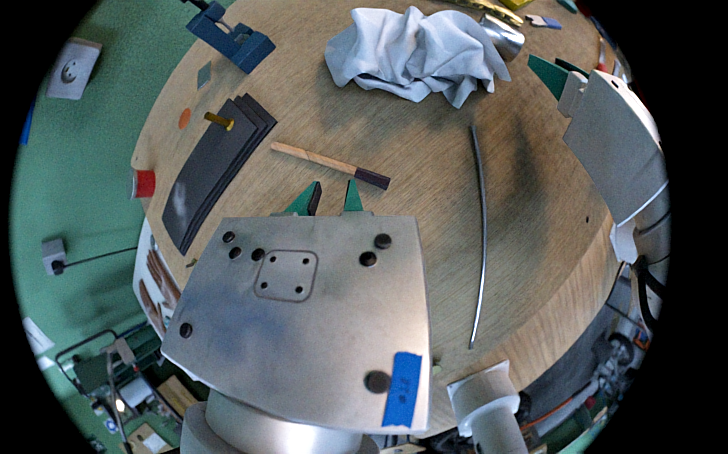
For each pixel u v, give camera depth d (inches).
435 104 5.55
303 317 2.04
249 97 6.74
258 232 3.08
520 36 2.67
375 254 2.50
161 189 9.32
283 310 2.13
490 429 4.78
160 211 9.59
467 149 5.55
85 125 4.18
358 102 6.15
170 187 9.01
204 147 6.85
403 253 2.44
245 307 2.19
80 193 6.52
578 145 2.05
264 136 6.97
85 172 6.27
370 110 6.11
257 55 6.18
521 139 4.87
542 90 4.01
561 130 4.09
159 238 10.01
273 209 7.46
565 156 4.25
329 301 2.15
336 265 2.47
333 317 2.01
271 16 6.16
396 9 4.95
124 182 11.39
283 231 3.01
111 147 7.84
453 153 5.70
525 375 8.07
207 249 2.98
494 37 3.37
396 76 4.72
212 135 6.67
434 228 6.21
